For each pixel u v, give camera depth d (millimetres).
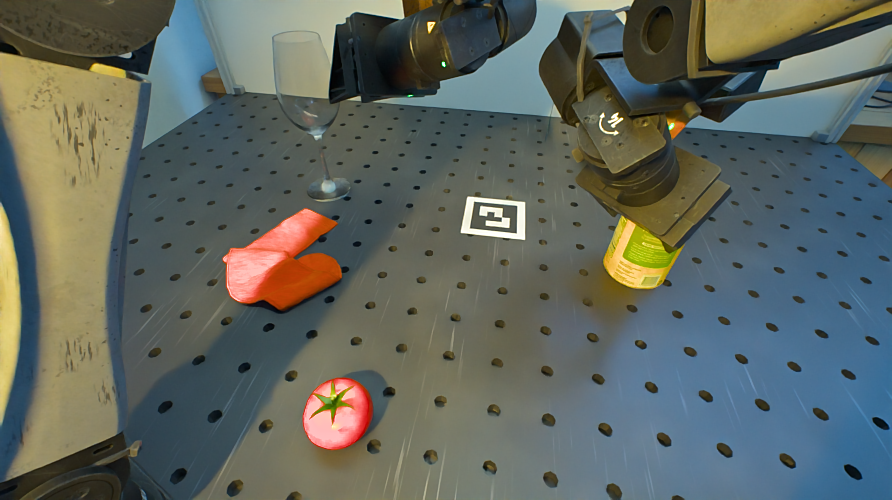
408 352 412
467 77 830
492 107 864
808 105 756
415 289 477
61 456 195
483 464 334
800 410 370
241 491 315
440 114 858
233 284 476
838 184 664
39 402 177
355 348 415
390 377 390
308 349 413
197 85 994
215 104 885
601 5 706
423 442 344
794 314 455
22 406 173
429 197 623
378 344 419
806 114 767
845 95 735
